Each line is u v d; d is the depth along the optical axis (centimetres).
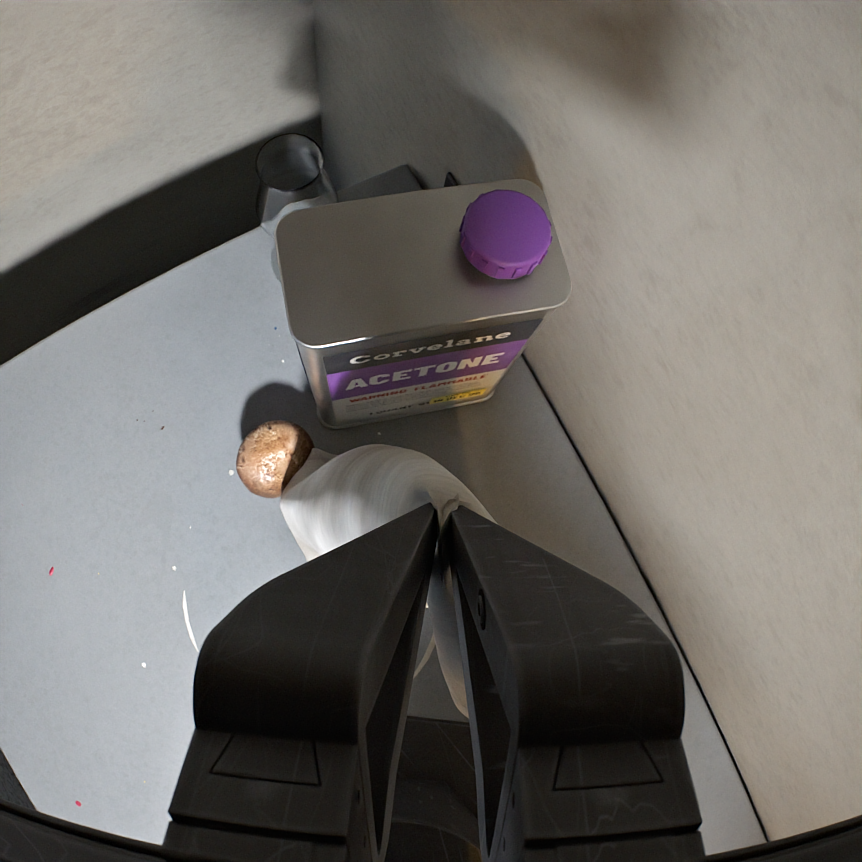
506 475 42.6
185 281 43.1
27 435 40.2
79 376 41.2
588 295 32.7
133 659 38.3
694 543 34.2
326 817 6.0
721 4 15.2
